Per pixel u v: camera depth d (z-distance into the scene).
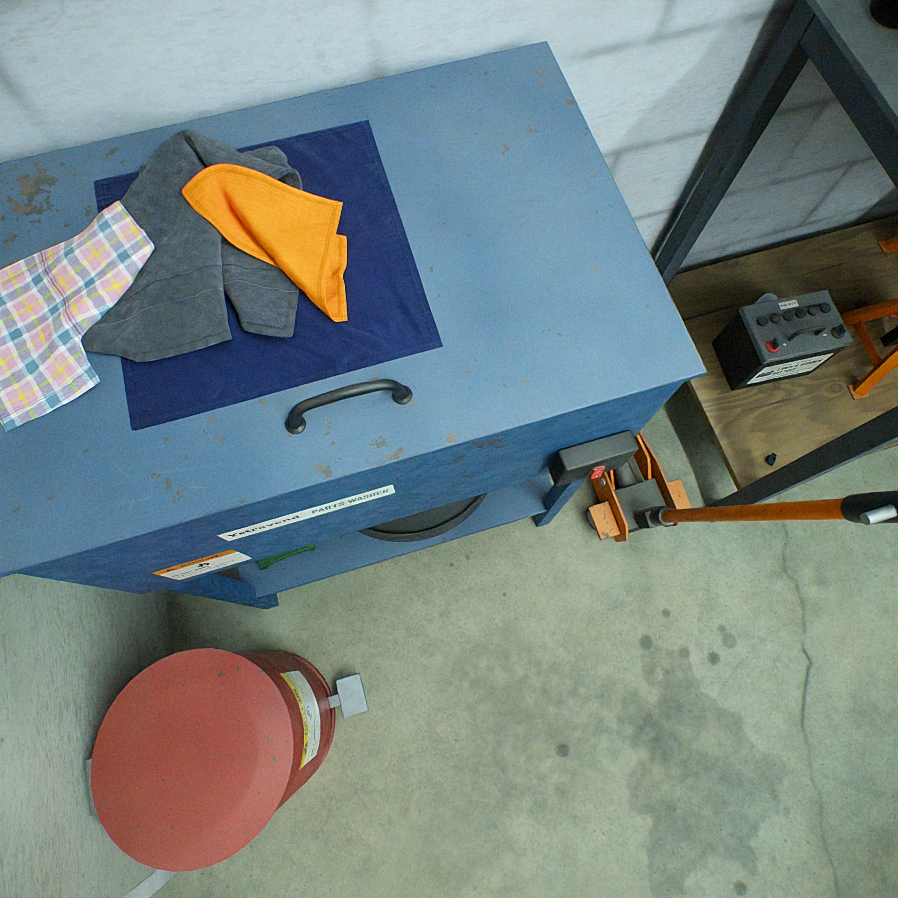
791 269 1.452
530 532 1.436
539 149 0.698
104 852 0.920
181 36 0.652
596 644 1.355
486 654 1.348
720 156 1.045
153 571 0.713
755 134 0.983
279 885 1.207
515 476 0.813
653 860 1.223
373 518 0.795
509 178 0.685
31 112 0.679
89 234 0.629
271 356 0.612
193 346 0.609
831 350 1.233
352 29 0.700
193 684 0.939
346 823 1.242
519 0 0.727
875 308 1.284
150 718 0.923
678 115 0.992
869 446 0.902
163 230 0.632
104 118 0.711
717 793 1.261
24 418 0.587
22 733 0.822
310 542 0.816
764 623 1.371
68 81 0.660
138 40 0.643
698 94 0.961
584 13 0.769
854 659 1.346
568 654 1.348
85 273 0.622
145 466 0.575
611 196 0.677
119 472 0.573
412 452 0.580
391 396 0.599
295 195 0.646
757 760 1.281
